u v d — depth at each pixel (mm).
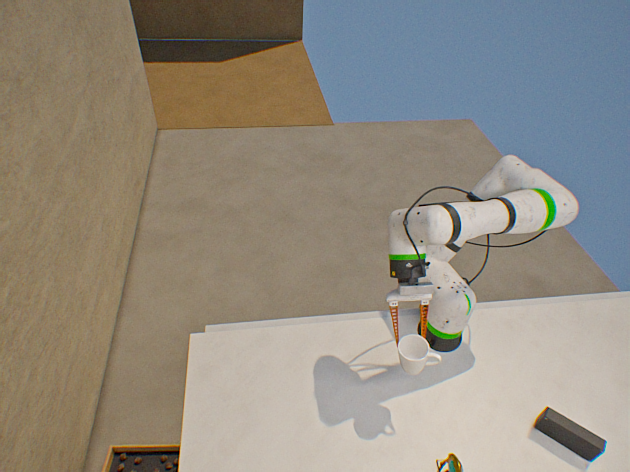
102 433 2041
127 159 2961
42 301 1645
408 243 1169
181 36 5785
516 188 1309
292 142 4055
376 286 2802
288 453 1220
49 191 1765
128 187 2936
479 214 1100
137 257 2873
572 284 2914
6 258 1426
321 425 1283
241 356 1435
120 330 2455
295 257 2954
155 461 1945
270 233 3117
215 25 5758
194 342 1464
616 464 1252
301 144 4038
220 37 5868
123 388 2206
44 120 1767
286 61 5471
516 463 1236
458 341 1490
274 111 4477
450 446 1260
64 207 1897
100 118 2461
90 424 2025
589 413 1360
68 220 1929
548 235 3273
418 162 3922
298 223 3214
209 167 3680
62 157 1913
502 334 1560
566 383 1431
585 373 1463
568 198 1222
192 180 3531
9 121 1504
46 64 1825
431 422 1308
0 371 1354
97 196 2320
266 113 4435
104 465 1877
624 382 1447
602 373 1467
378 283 2822
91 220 2207
